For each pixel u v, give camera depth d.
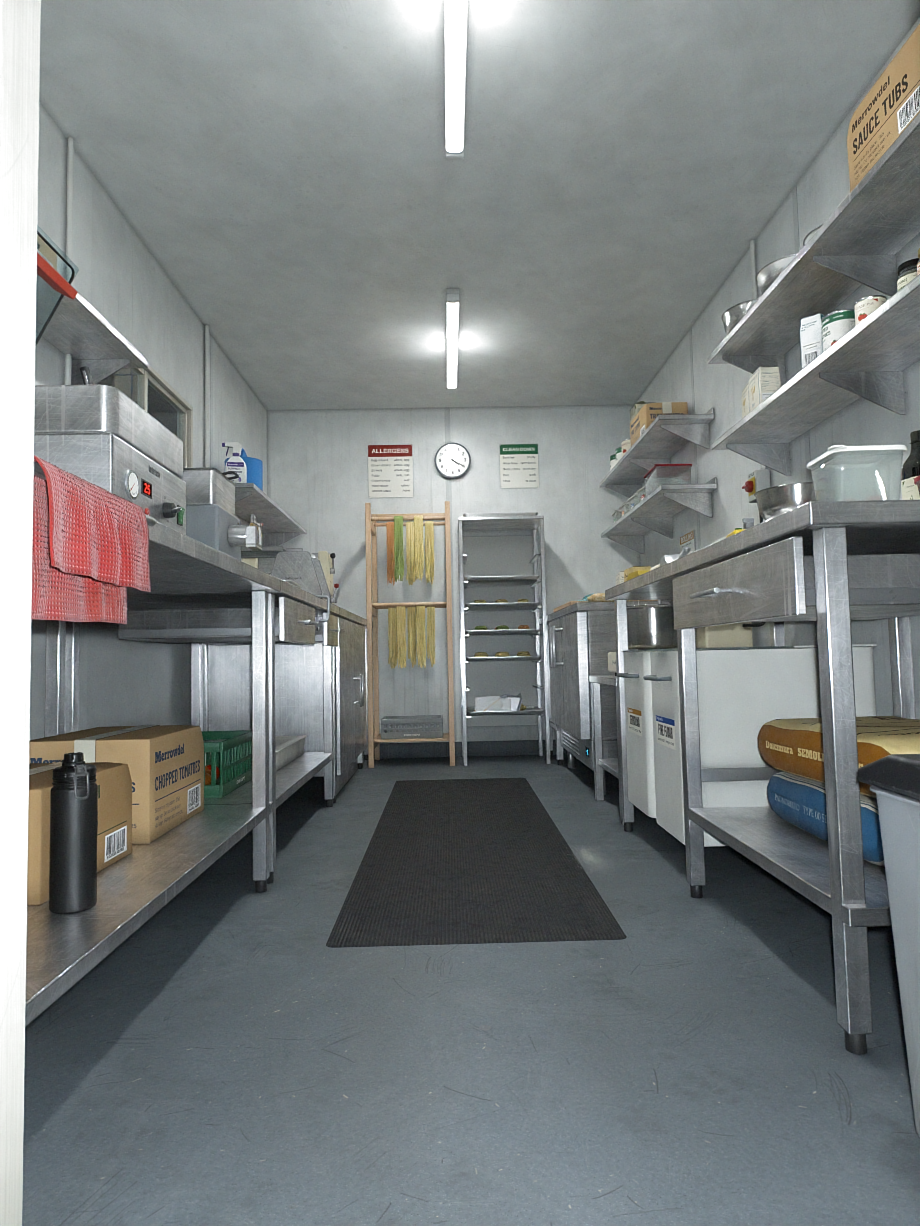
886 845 1.002
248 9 2.008
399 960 1.670
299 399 5.009
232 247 3.158
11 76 0.722
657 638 3.137
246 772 2.632
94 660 2.608
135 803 1.784
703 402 3.865
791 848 1.615
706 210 2.965
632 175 2.739
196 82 2.257
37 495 0.899
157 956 1.722
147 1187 0.962
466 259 3.292
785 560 1.374
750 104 2.396
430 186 2.778
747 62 2.225
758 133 2.531
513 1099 1.137
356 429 5.220
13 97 0.725
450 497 5.198
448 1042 1.310
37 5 0.772
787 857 1.546
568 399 5.120
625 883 2.197
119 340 2.339
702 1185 0.945
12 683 0.704
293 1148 1.033
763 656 2.154
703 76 2.275
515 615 5.139
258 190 2.780
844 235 2.092
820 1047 1.267
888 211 1.982
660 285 3.561
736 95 2.356
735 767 2.133
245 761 2.630
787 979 1.532
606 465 5.232
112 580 1.004
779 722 1.842
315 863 2.485
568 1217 0.896
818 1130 1.048
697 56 2.198
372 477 5.193
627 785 2.845
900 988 0.992
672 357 4.372
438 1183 0.959
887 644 2.286
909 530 1.355
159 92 2.293
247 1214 0.912
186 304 3.619
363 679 4.168
